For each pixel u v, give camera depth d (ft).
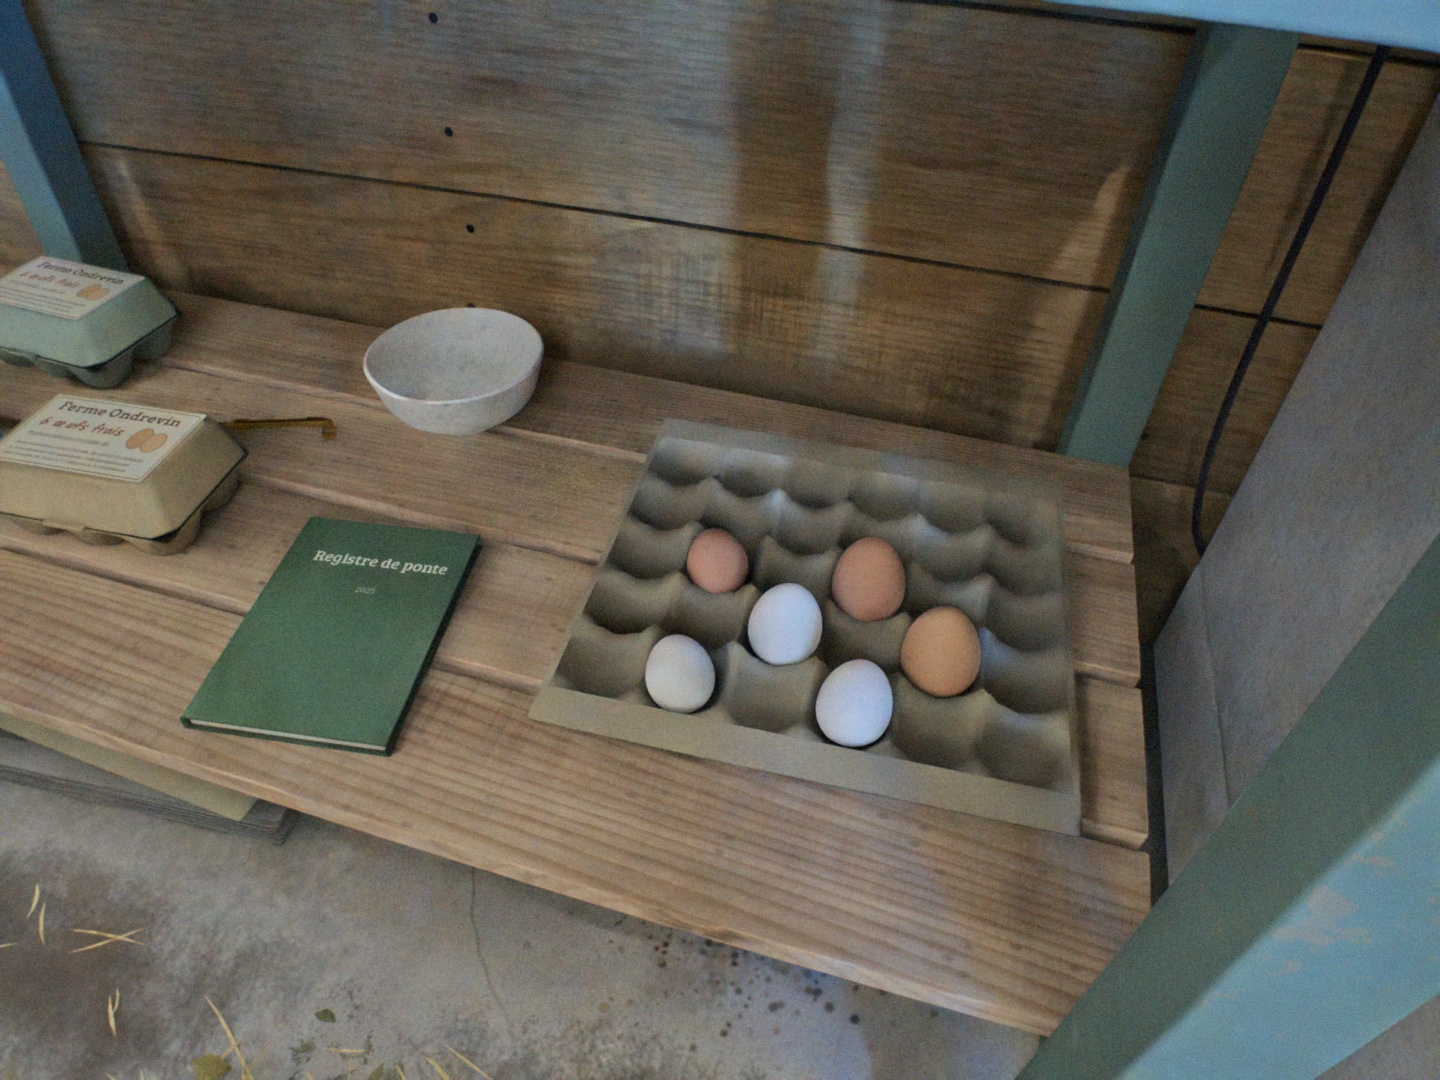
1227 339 2.355
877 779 1.611
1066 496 2.311
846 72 2.202
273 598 1.950
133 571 2.054
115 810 2.578
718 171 2.457
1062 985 1.439
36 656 1.868
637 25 2.266
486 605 2.003
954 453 2.428
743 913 1.518
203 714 1.730
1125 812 1.666
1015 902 1.539
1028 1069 1.447
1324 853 0.726
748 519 2.178
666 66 2.313
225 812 2.289
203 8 2.556
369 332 2.804
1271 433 2.334
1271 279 2.226
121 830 2.534
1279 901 0.781
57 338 2.417
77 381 2.591
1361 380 1.891
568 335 2.954
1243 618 2.263
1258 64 1.741
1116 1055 1.080
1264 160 2.061
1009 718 1.739
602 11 2.267
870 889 1.553
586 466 2.355
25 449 1.991
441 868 2.485
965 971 1.454
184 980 2.245
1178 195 1.940
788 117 2.312
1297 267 2.189
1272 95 1.767
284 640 1.867
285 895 2.415
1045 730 1.718
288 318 2.857
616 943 2.349
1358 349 1.933
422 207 2.793
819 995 2.263
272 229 3.011
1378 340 1.850
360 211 2.866
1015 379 2.607
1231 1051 0.940
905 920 1.514
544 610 1.996
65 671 1.843
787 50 2.207
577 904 2.422
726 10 2.186
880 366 2.706
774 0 2.141
